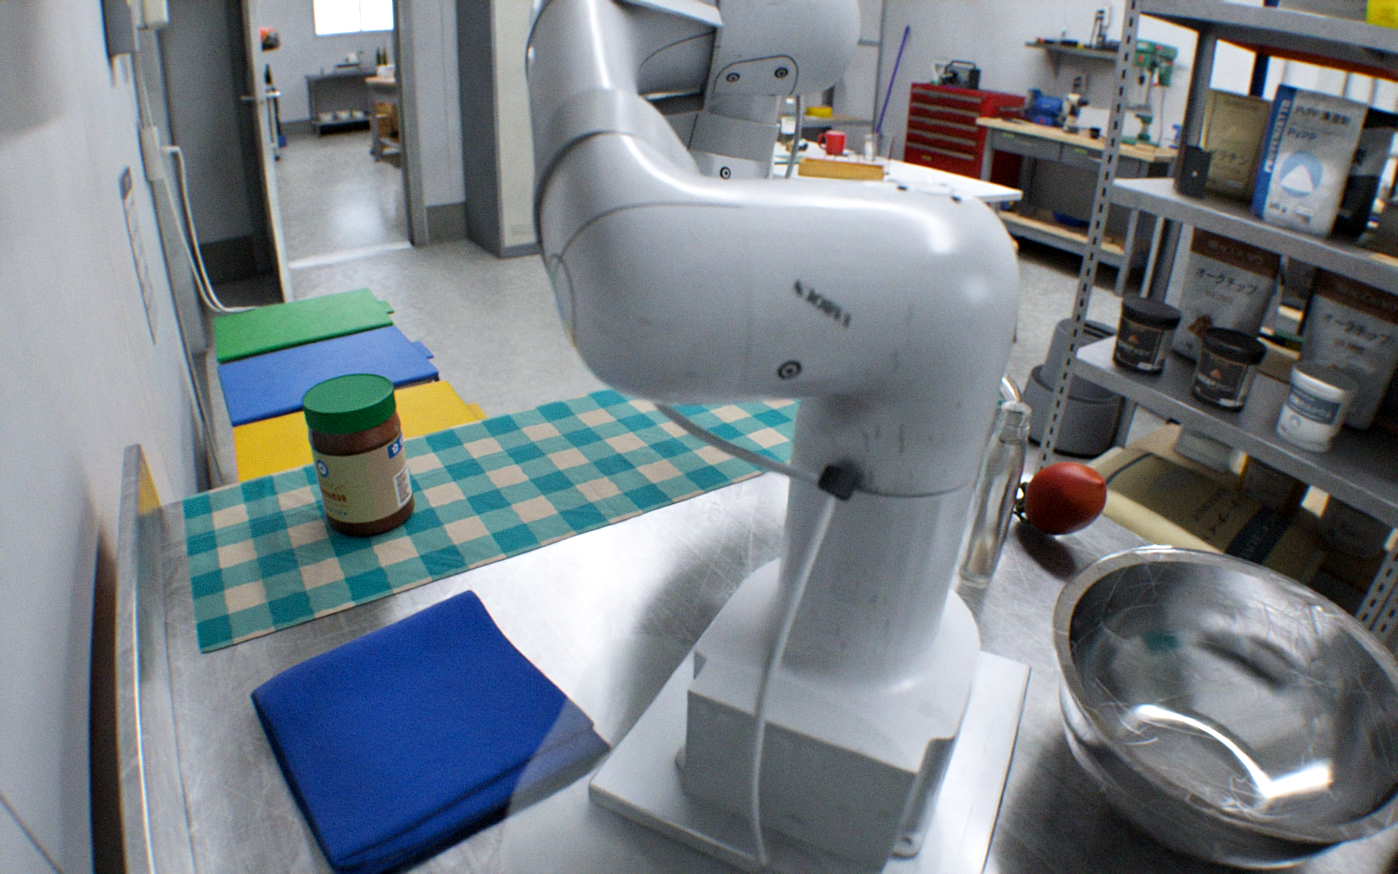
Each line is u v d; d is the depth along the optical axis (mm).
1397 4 1042
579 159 257
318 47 9886
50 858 260
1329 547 1857
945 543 313
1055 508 559
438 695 424
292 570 529
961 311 261
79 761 342
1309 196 1320
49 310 530
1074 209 4947
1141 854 343
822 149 3297
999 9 4947
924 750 305
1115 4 4237
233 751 384
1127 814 321
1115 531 605
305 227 5106
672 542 582
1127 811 320
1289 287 3850
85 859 297
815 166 2695
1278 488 1972
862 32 5774
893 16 5737
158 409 1131
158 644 422
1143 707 429
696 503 630
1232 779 378
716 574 550
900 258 252
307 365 1547
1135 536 598
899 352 263
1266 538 1686
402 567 540
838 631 331
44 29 605
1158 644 442
